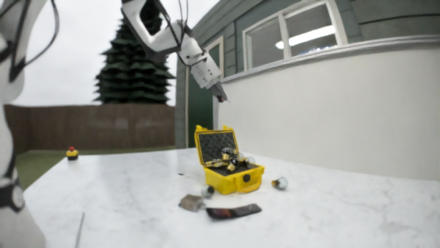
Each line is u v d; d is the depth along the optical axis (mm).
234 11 1403
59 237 145
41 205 210
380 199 278
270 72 964
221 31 1636
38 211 173
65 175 462
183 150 1251
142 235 259
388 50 369
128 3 312
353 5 507
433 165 193
